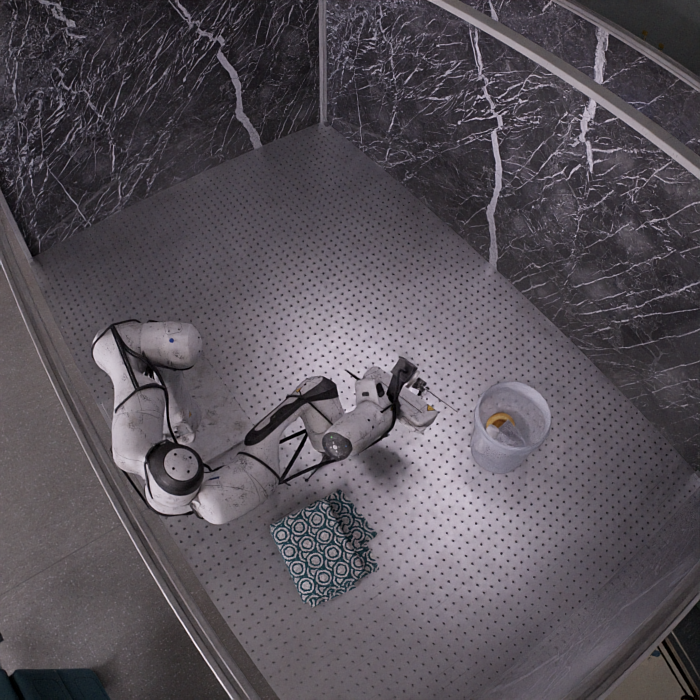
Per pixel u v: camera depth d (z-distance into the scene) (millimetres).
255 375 1800
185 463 1204
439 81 1762
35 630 2062
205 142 2184
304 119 2388
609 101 938
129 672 2004
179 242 2081
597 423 1721
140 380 1317
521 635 1403
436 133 1913
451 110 1792
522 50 1031
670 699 1374
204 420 1700
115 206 2140
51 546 2253
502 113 1620
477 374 1808
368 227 2120
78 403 639
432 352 1848
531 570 1494
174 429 1605
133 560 2242
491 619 1428
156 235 2100
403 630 1417
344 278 1996
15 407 2588
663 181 1284
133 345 1368
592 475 1634
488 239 1979
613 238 1516
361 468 1649
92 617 2109
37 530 2286
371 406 1452
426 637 1407
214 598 1453
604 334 1727
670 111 1163
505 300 1964
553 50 1345
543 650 1178
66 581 2179
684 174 1221
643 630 510
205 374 1779
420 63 1785
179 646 2070
